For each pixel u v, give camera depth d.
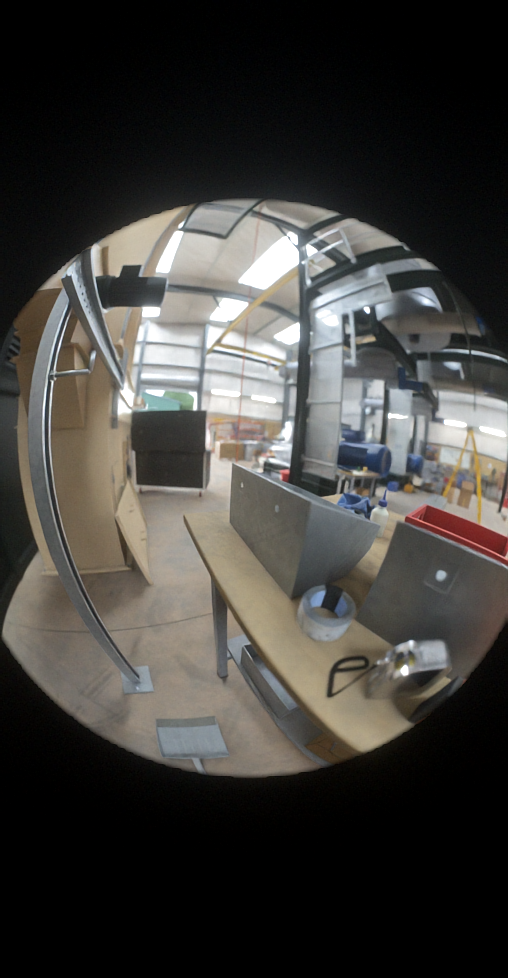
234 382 10.693
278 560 0.243
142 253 0.676
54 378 0.226
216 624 0.491
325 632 0.151
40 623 0.517
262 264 4.011
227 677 0.619
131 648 0.662
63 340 0.479
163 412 2.523
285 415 12.439
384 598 0.150
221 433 11.235
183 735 0.296
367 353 2.573
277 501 0.242
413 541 0.130
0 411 0.550
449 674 0.056
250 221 1.782
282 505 0.232
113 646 0.445
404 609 0.129
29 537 1.021
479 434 5.165
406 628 0.122
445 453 7.066
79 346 0.551
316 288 2.128
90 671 0.439
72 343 0.501
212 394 10.319
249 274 4.468
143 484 2.910
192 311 7.123
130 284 0.433
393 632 0.134
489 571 0.063
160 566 1.361
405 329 1.947
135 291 0.468
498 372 1.457
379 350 2.357
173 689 0.513
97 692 0.351
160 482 2.919
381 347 2.320
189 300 6.102
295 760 0.185
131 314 1.149
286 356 11.495
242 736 0.331
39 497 0.257
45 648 0.396
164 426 2.601
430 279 0.727
